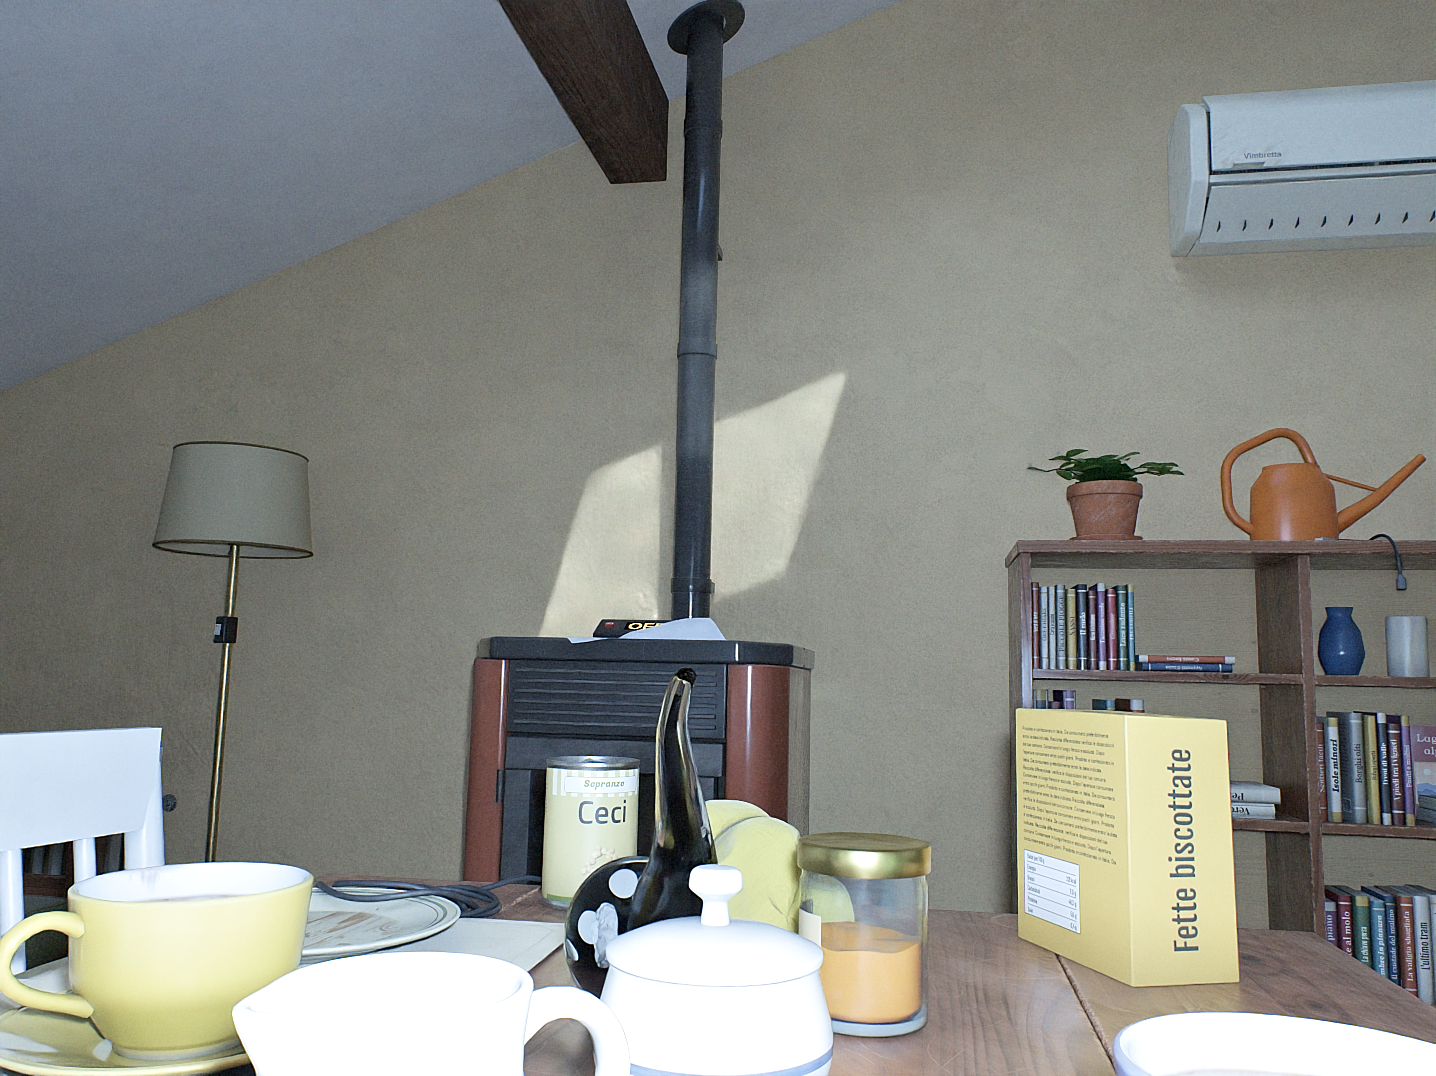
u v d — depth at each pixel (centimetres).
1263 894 219.4
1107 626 208.0
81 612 278.2
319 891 77.8
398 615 262.8
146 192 234.6
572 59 213.2
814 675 243.4
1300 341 234.1
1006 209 249.0
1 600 282.7
